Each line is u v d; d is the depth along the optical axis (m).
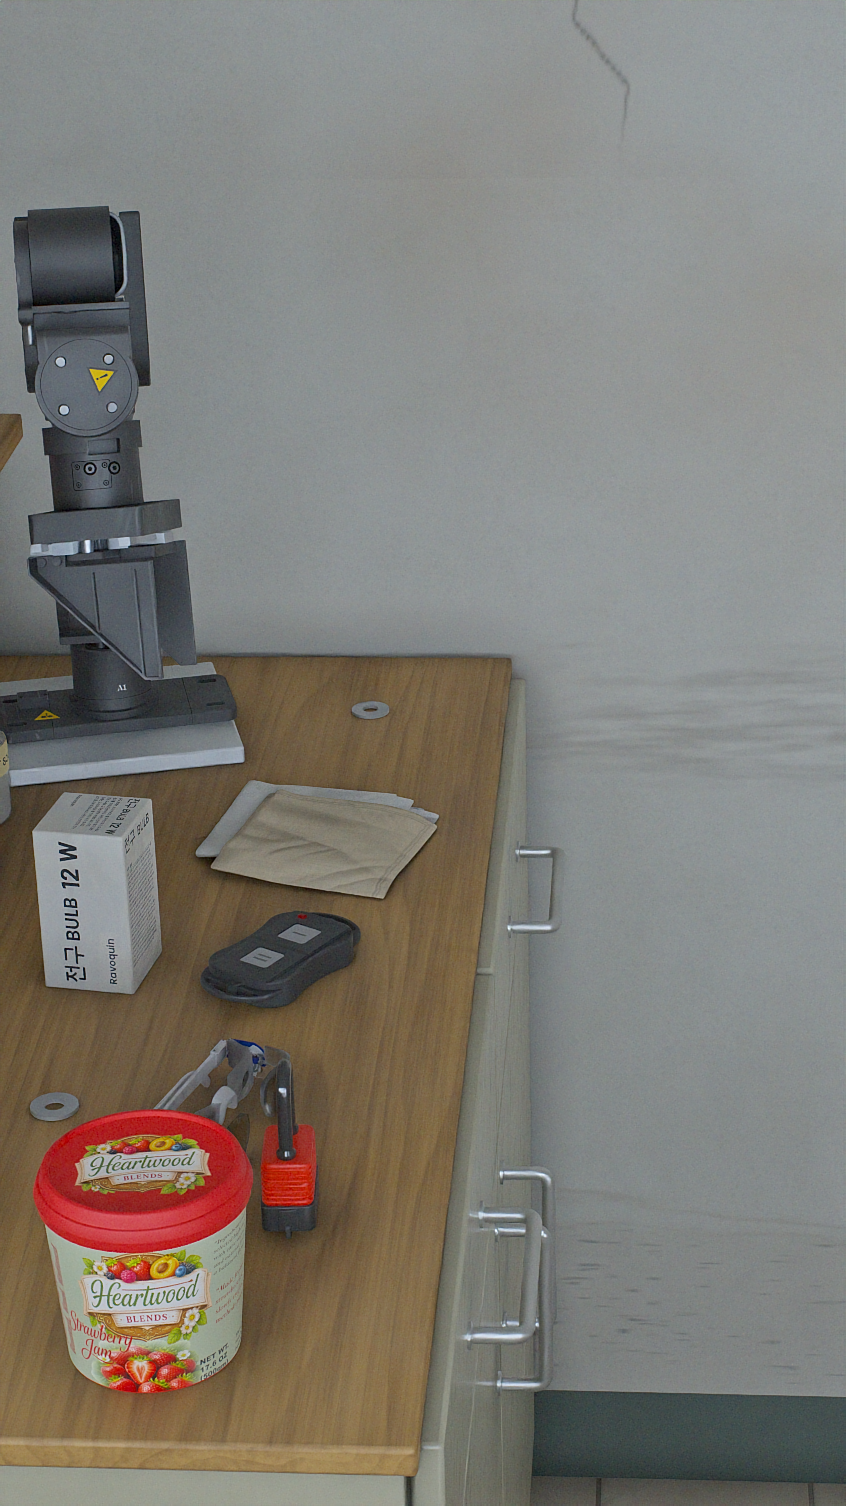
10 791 2.252
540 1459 2.822
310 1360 1.577
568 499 2.427
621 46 2.275
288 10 2.282
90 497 1.822
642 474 2.414
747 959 2.588
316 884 2.084
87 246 1.796
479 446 2.414
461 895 2.073
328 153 2.325
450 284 2.361
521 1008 2.430
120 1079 1.852
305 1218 1.673
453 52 2.286
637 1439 2.805
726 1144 2.666
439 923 2.035
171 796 2.237
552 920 2.195
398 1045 1.883
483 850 2.138
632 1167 2.683
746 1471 2.811
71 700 2.347
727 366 2.372
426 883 2.092
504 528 2.442
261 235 2.356
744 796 2.525
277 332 2.387
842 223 2.318
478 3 2.269
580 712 2.504
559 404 2.395
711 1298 2.735
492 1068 1.981
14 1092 1.841
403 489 2.434
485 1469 1.929
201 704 2.336
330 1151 1.769
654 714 2.500
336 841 2.127
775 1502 2.787
